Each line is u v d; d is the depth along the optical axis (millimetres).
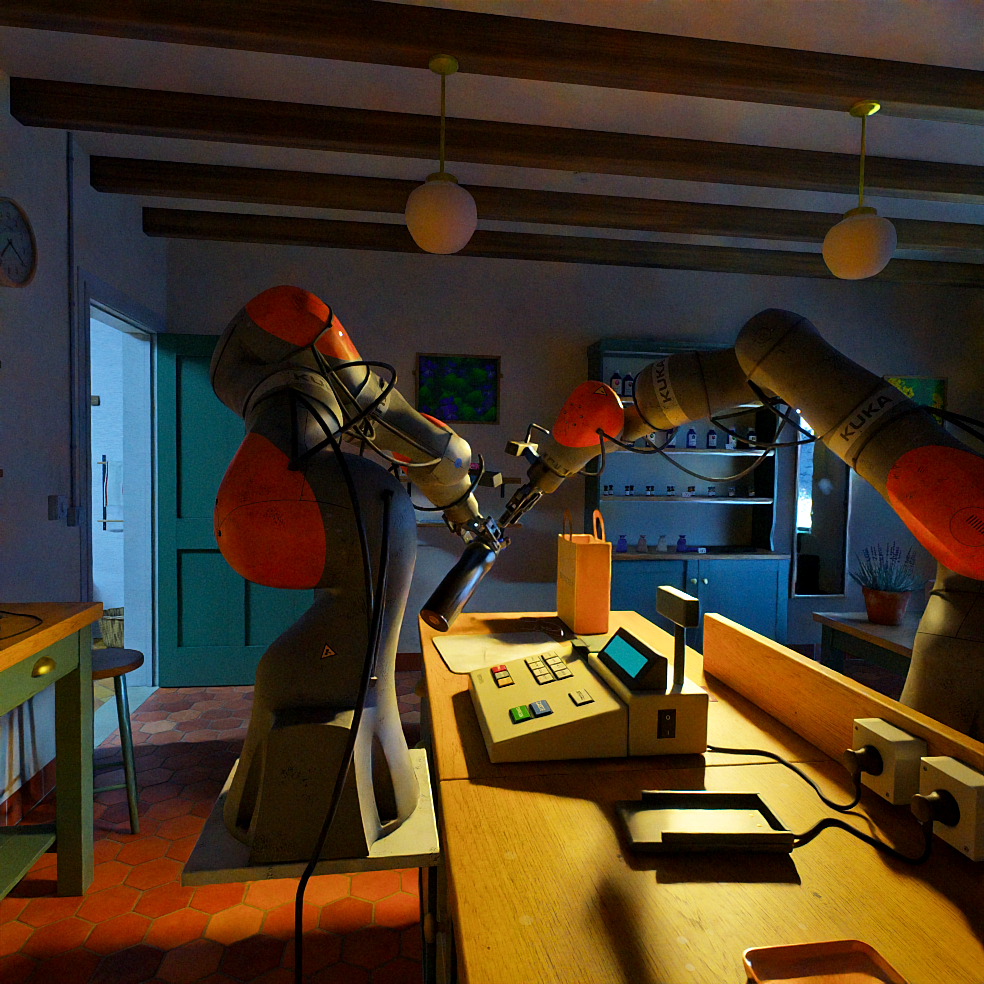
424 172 3093
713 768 996
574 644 1285
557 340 4328
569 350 4342
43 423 2615
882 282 4637
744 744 1083
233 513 739
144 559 3904
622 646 1157
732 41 2093
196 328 4009
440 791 917
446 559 4292
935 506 936
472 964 601
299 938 658
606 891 706
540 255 3909
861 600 4731
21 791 2491
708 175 2768
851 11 1945
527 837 804
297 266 4075
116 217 3263
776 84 2122
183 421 3867
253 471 766
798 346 1079
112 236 3221
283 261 4062
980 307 4755
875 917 673
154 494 3895
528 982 581
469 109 2529
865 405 1048
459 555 4303
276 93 2442
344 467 775
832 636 2630
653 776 967
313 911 2016
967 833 736
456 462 1309
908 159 2872
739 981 586
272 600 3979
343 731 717
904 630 2432
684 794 863
